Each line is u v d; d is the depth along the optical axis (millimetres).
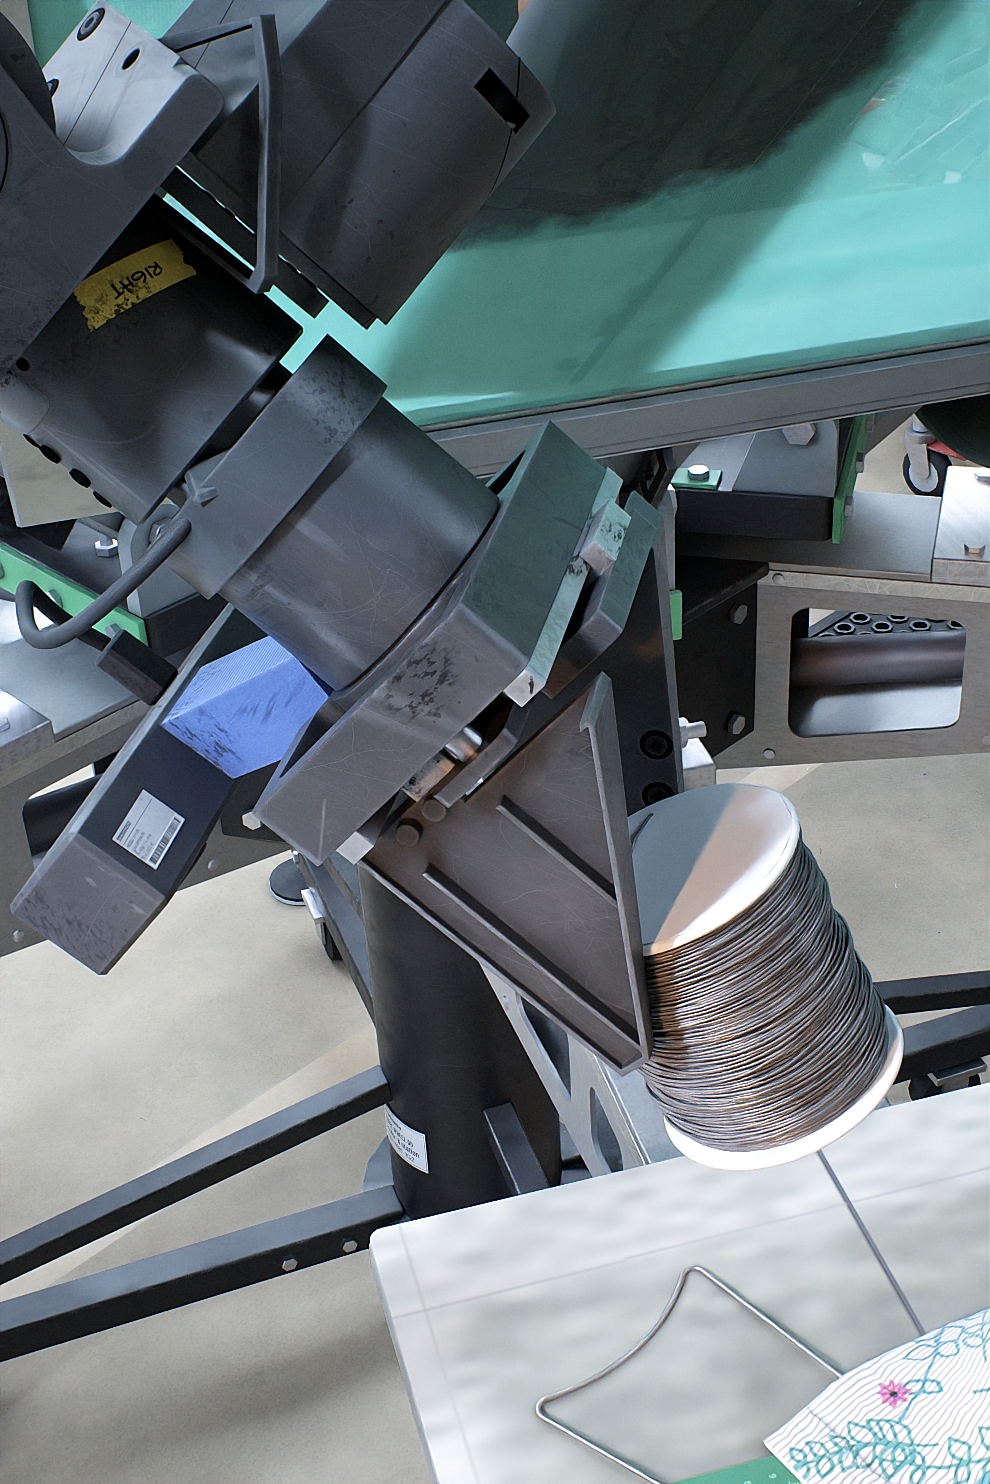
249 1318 1949
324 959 2409
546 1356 786
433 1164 1820
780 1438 741
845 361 915
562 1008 445
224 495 400
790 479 1336
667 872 457
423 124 388
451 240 415
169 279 397
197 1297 1854
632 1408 763
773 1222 838
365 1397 1862
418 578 408
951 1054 2058
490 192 413
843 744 1478
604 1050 449
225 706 448
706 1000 440
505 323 803
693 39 645
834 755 1485
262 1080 2235
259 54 365
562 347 835
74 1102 2220
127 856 418
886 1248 823
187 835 434
